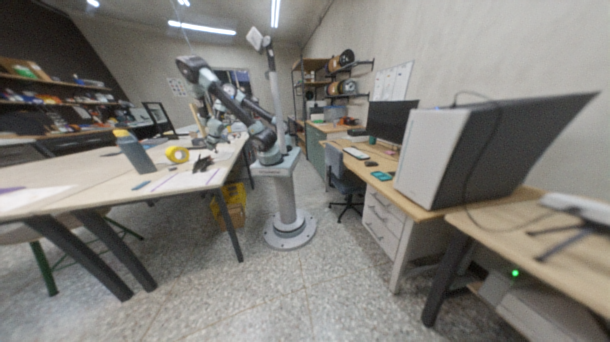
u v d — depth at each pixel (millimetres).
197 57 815
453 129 560
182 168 1198
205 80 820
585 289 460
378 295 1069
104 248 1570
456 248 692
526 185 901
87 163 1349
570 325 684
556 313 707
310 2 2843
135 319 1070
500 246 546
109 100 3757
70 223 1211
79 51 3697
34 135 2367
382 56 1692
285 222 1471
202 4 2953
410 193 766
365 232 1535
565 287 470
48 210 820
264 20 3361
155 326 1025
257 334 935
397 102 1180
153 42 4060
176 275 1264
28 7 3309
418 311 1007
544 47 837
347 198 1744
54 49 3372
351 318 972
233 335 942
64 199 881
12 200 901
